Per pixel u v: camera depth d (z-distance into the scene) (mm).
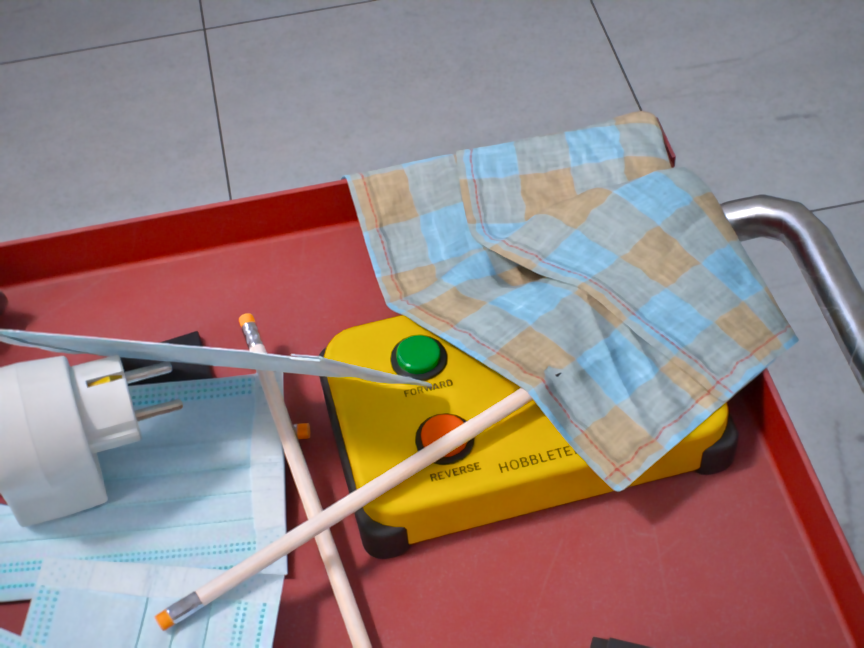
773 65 1958
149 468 573
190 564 552
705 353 566
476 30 2039
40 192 1860
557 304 577
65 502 545
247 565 511
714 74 1952
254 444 577
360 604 542
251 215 657
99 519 561
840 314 616
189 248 666
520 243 611
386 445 550
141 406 592
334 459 587
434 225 656
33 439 502
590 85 1949
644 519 561
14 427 500
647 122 661
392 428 555
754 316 590
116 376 521
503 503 547
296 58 2017
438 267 648
